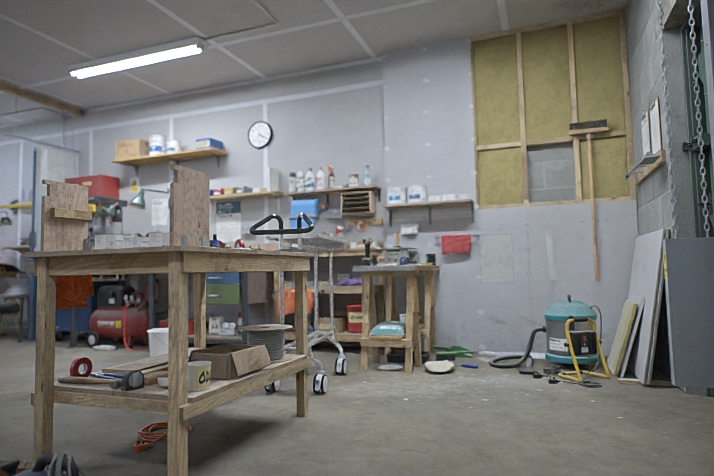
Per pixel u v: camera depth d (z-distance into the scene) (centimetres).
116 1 364.9
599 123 388.1
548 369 326.7
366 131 469.6
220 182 525.3
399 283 441.1
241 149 518.4
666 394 269.1
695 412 235.5
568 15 399.4
